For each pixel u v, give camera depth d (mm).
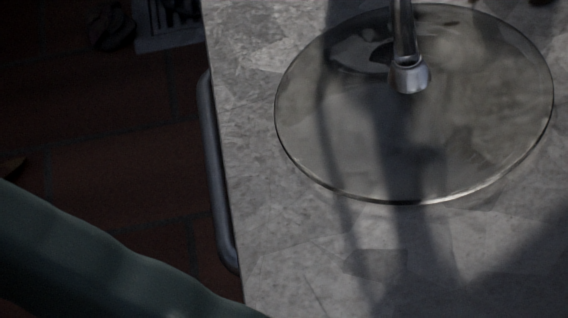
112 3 1847
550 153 482
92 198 1668
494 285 451
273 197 485
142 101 1756
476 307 447
